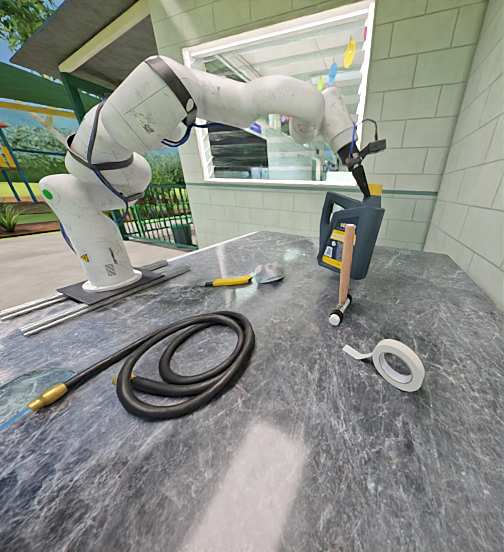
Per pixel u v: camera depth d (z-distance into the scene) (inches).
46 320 16.15
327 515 7.50
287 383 12.47
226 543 6.84
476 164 37.12
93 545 6.71
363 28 84.67
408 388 11.78
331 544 6.90
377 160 61.92
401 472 8.72
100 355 13.96
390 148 59.60
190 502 7.69
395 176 61.70
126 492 7.87
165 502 7.67
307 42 94.08
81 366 13.09
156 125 13.29
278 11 57.61
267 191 79.45
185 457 8.94
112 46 90.56
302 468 8.73
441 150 55.49
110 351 14.32
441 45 48.45
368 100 57.41
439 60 49.47
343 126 17.13
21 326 15.38
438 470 8.83
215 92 14.41
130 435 9.64
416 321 18.88
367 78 55.49
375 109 57.57
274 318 18.55
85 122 14.60
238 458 8.97
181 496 7.83
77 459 8.75
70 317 17.43
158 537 6.91
